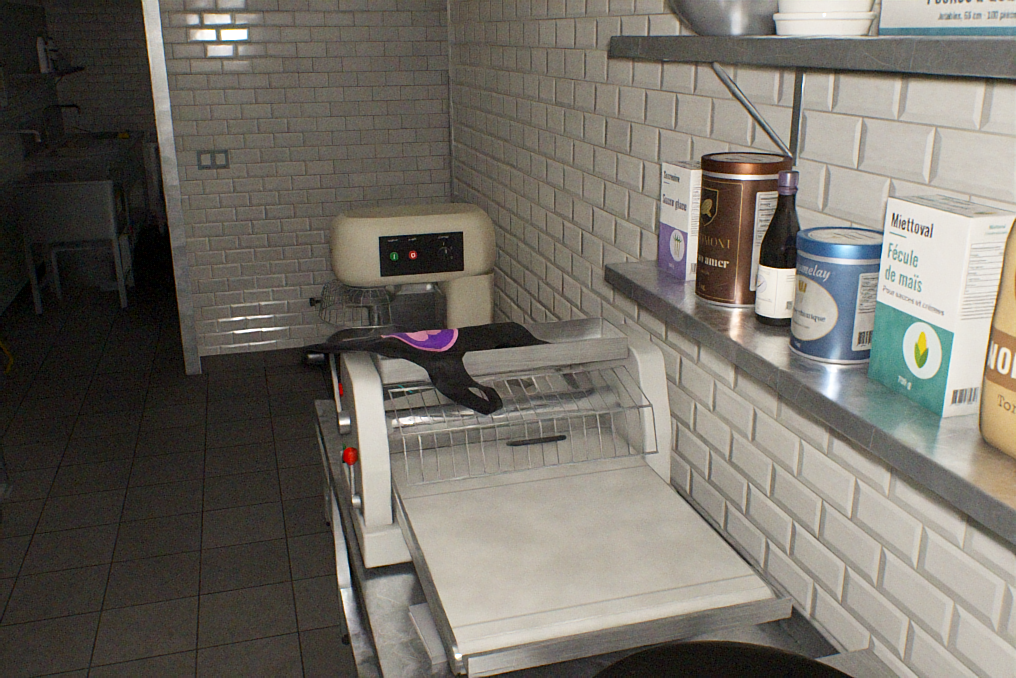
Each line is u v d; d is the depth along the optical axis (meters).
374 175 5.121
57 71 7.252
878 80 1.296
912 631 1.333
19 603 3.086
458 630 1.380
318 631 2.932
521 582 1.500
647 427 1.931
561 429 2.076
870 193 1.334
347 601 2.737
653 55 1.316
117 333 5.869
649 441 1.935
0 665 2.783
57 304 6.508
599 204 2.339
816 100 1.436
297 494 3.805
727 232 1.287
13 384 5.022
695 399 1.926
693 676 1.108
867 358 1.090
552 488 1.808
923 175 1.228
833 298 1.069
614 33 2.152
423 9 4.940
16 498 3.786
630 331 2.073
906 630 1.346
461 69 3.580
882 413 0.948
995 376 0.850
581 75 2.377
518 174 2.985
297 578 3.218
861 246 1.043
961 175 1.164
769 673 1.112
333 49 4.873
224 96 4.792
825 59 0.940
